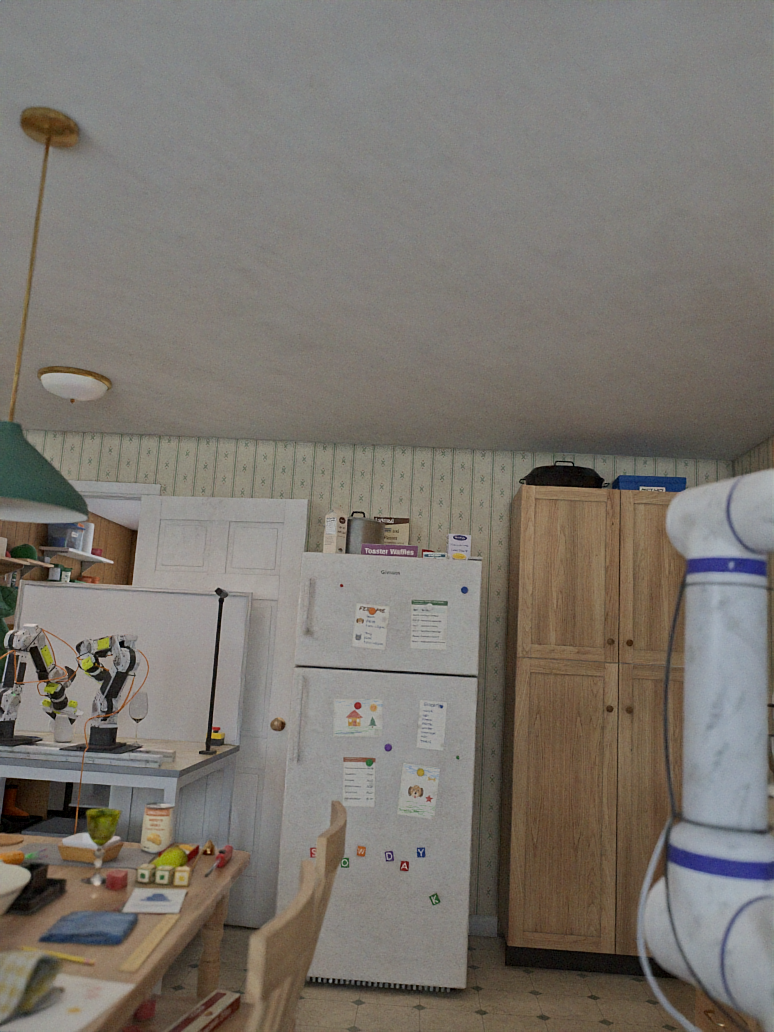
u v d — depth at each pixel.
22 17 1.488
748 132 1.688
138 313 2.809
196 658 3.952
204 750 3.496
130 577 8.317
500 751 4.108
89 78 1.640
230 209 2.103
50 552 6.469
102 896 1.774
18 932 1.533
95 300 2.721
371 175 1.917
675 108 1.629
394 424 3.984
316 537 4.327
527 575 3.796
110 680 3.115
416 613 3.454
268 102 1.681
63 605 4.045
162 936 1.547
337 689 3.417
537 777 3.656
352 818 3.331
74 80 1.649
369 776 3.354
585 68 1.534
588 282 2.390
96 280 2.568
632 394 3.346
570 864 3.590
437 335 2.850
